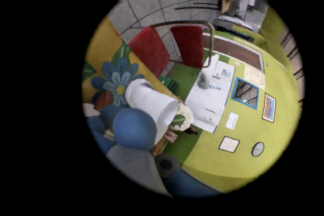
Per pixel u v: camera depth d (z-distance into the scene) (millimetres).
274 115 820
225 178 499
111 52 66
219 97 1135
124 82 112
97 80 54
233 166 626
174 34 325
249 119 928
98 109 52
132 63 116
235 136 861
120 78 100
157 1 457
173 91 1035
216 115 917
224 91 1165
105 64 62
